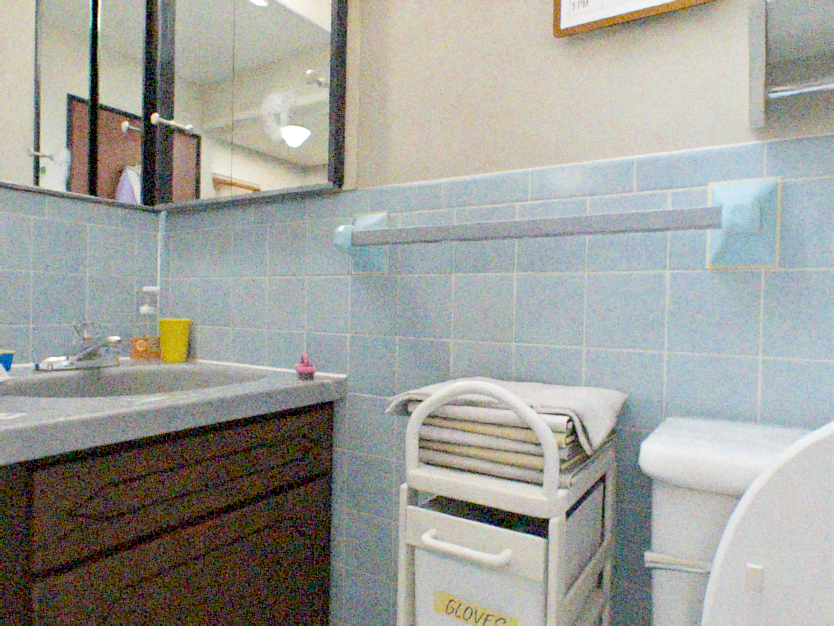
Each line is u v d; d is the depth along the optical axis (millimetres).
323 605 1029
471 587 611
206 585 809
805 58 677
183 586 777
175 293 1330
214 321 1255
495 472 631
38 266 1139
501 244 887
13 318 1103
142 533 724
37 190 1128
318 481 1013
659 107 768
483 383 606
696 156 739
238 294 1213
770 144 696
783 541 466
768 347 697
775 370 693
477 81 914
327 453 1027
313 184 1056
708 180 732
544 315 850
